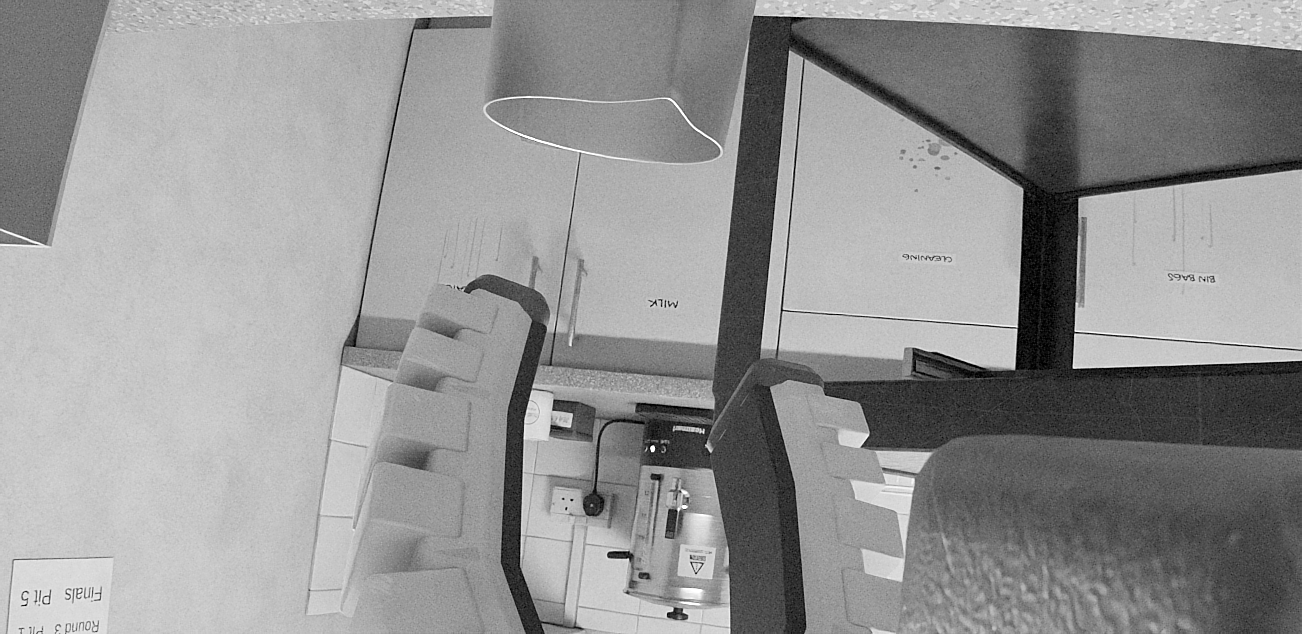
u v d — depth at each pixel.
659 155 0.347
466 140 2.192
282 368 1.907
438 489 0.131
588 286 2.066
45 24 0.339
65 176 0.357
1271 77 0.892
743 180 0.933
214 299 1.691
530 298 0.164
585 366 2.035
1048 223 1.323
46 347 1.321
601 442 2.593
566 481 2.593
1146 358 1.800
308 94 1.913
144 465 1.538
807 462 0.162
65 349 1.358
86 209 1.378
